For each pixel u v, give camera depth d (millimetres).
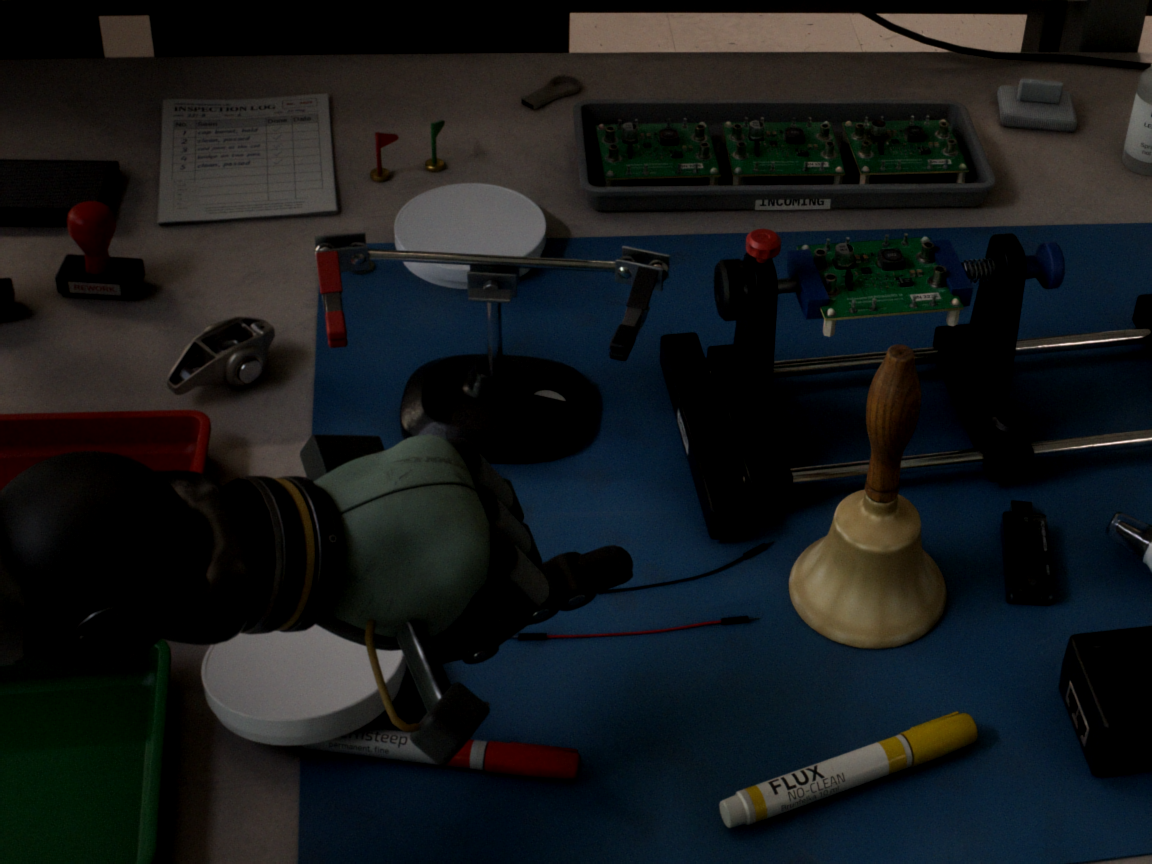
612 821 833
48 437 952
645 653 914
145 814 794
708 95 1329
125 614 622
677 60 1361
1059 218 1270
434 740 682
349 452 748
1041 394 1116
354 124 1238
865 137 1282
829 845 841
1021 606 977
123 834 785
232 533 671
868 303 974
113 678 847
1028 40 1588
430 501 708
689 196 1203
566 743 863
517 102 1287
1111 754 881
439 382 1019
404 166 1208
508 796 835
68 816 787
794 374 1074
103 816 790
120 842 782
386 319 1082
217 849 791
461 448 745
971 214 1259
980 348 1051
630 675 901
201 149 1187
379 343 1065
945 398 1101
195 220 1127
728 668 914
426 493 708
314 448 741
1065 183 1306
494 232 1136
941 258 1007
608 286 1137
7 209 1097
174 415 963
